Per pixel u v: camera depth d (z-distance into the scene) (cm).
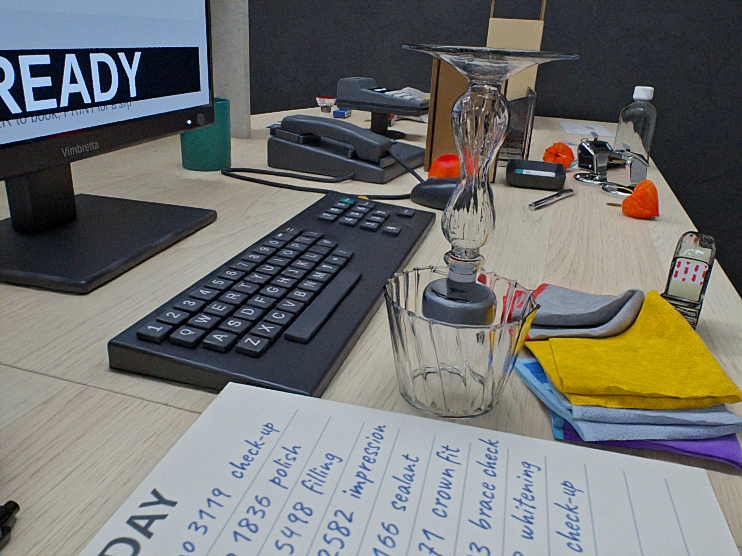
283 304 41.9
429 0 174.2
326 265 49.3
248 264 47.6
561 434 32.6
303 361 36.4
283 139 89.2
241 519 24.0
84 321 42.3
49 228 56.5
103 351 38.6
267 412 30.7
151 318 38.9
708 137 164.8
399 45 181.0
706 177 168.2
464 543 23.5
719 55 157.7
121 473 28.4
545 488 26.6
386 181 85.7
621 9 160.8
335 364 37.1
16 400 33.2
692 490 27.0
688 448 31.0
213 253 56.1
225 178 83.5
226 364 35.1
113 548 22.4
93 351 38.5
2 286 46.9
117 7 56.2
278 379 34.3
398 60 182.5
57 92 50.3
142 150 98.2
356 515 24.5
